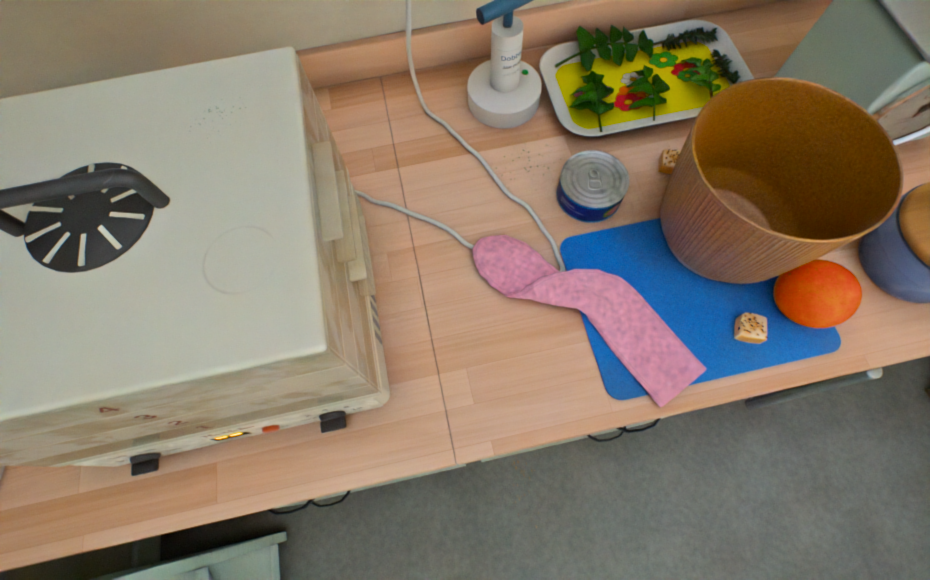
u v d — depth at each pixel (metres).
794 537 1.243
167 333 0.307
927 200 0.521
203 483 0.513
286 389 0.372
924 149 0.648
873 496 1.274
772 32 0.738
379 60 0.699
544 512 1.283
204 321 0.309
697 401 0.530
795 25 0.742
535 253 0.588
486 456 0.516
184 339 0.305
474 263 0.603
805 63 0.624
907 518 1.252
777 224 0.591
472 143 0.674
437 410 0.535
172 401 0.335
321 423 0.492
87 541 0.495
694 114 0.672
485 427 0.526
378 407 0.525
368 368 0.429
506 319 0.573
